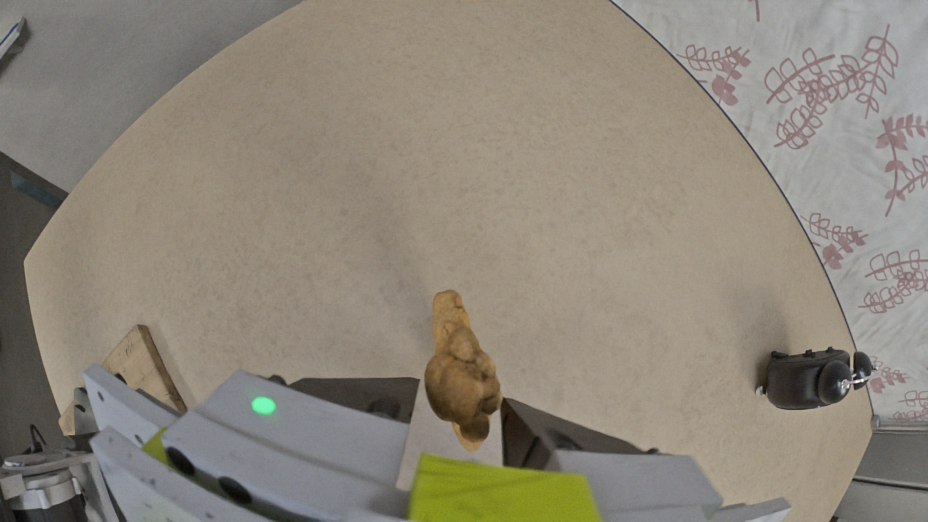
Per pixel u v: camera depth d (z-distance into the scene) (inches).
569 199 13.59
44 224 38.59
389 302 11.98
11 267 34.30
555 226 13.26
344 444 2.42
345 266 12.10
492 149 13.74
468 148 13.64
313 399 2.83
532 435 3.66
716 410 12.17
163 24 32.88
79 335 9.67
